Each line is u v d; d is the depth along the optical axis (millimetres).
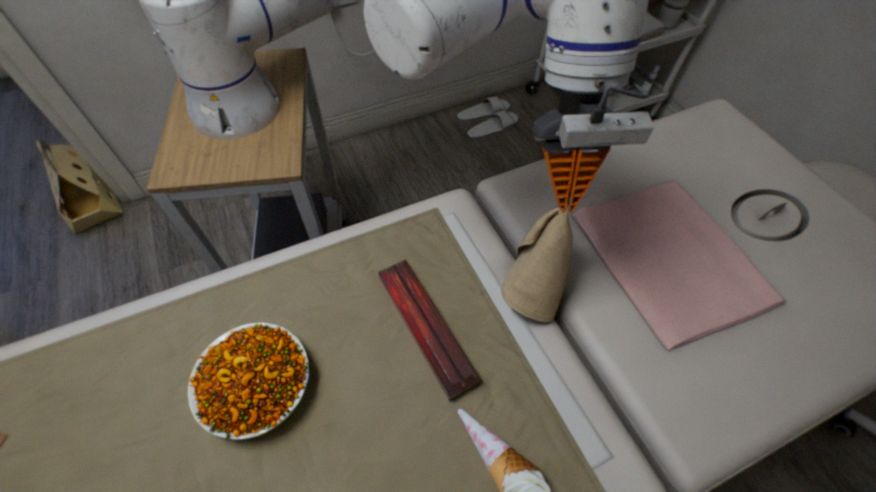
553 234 655
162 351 733
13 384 701
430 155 1980
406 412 684
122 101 1520
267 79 1021
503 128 2066
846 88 1412
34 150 1973
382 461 647
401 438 664
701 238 856
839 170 1293
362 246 848
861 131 1415
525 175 952
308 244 853
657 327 757
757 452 667
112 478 631
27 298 1581
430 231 869
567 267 708
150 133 1648
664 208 895
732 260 828
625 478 639
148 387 701
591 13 451
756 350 745
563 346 747
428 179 1903
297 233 1439
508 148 2008
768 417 686
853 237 872
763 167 972
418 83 1987
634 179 949
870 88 1357
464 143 2023
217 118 952
